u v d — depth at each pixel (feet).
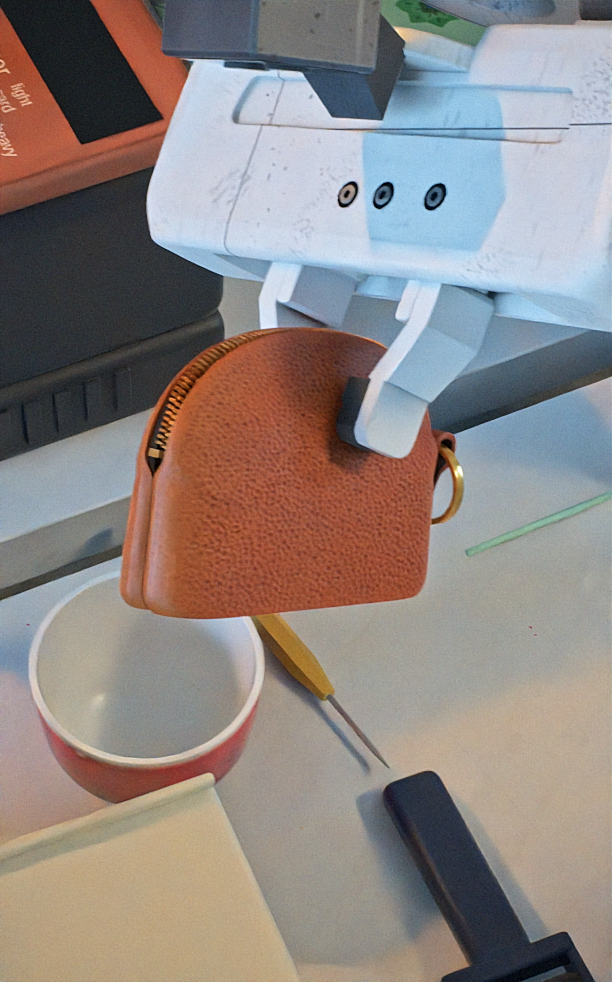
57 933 2.517
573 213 2.054
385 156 2.260
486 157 2.158
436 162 2.204
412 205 2.208
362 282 2.381
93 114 2.789
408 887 2.785
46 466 3.112
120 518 3.121
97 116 2.788
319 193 2.312
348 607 3.003
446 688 2.940
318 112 2.369
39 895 2.542
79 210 2.786
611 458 3.148
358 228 2.253
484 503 3.100
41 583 3.340
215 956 2.508
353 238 2.253
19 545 3.068
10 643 2.957
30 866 2.561
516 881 2.794
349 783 2.861
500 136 2.166
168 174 2.495
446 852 2.756
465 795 2.856
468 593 3.020
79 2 2.894
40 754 2.870
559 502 3.105
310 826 2.826
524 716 2.921
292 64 2.123
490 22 2.432
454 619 2.997
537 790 2.863
